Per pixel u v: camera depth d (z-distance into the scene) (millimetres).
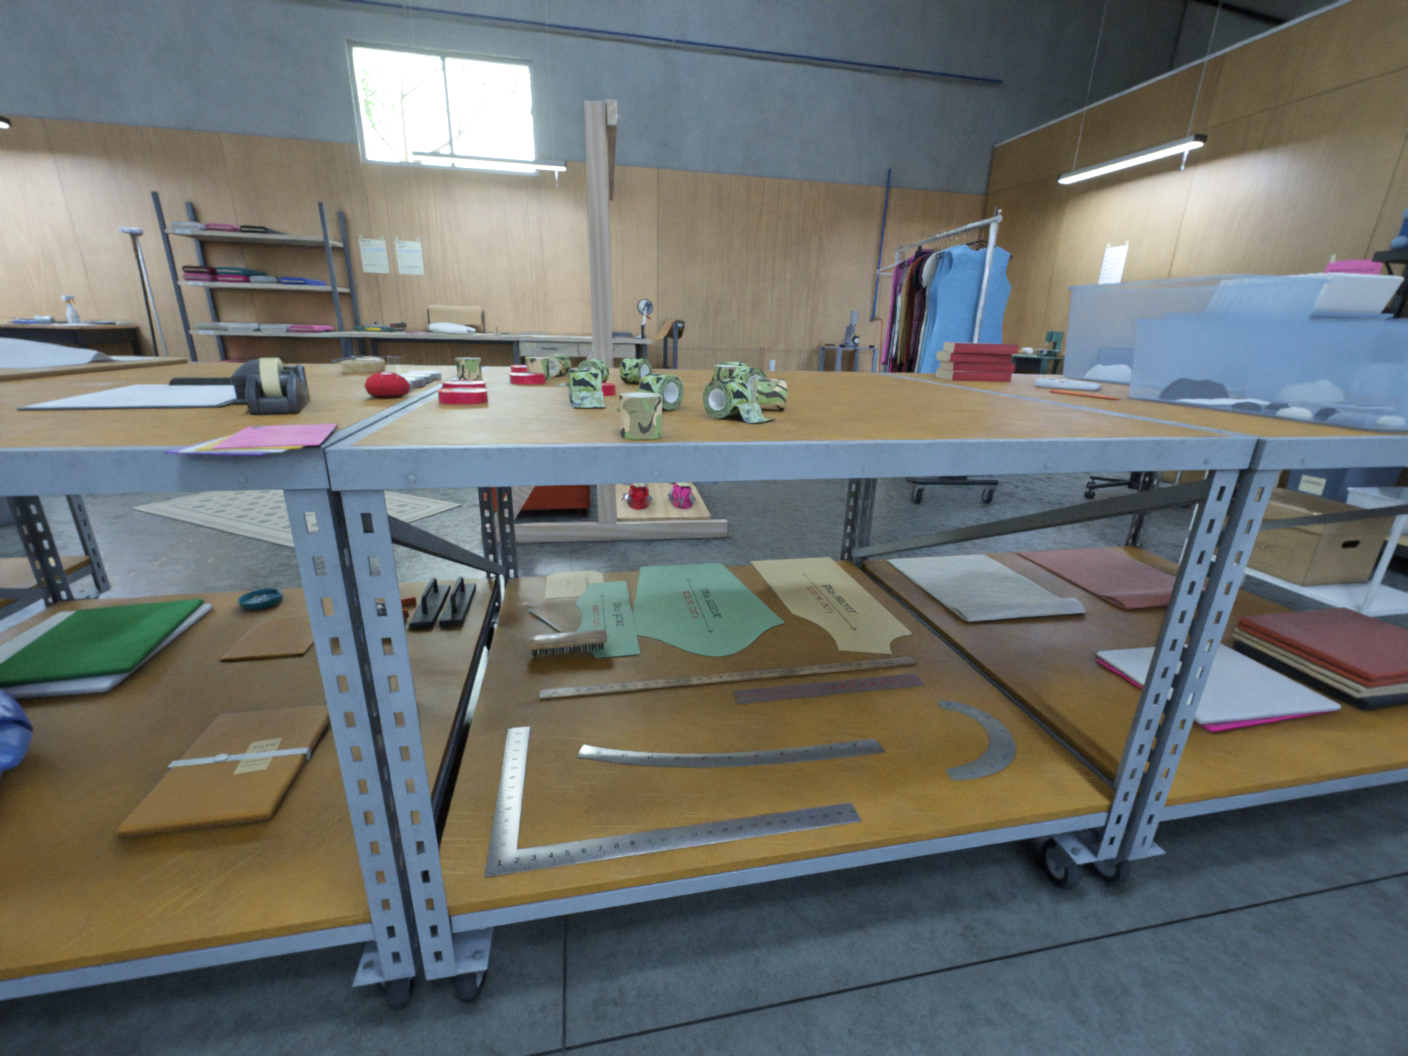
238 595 1785
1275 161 3838
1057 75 6265
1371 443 908
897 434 814
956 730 1275
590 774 1121
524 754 1164
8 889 868
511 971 1024
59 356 1343
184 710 1266
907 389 1441
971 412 1060
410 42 5112
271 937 830
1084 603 1898
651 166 5776
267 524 3125
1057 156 5542
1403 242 3098
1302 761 1212
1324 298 1571
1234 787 1136
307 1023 940
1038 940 1103
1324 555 2146
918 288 3861
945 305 3568
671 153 5775
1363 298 1592
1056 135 5543
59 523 3068
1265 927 1140
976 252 3482
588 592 1865
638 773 1127
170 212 5141
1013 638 1667
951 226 6533
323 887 885
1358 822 1396
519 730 1232
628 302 6114
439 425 780
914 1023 965
